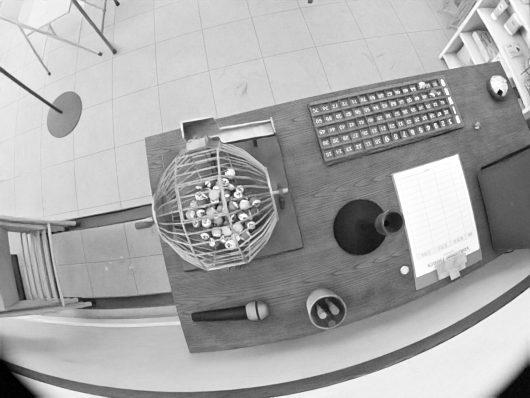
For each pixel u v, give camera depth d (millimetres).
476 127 766
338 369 505
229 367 635
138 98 1685
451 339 442
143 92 1694
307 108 821
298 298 685
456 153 764
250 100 1642
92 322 1233
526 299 410
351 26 1754
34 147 1641
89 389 449
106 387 478
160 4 1886
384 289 677
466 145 768
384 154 775
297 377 514
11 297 765
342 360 547
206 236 617
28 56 1878
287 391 447
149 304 1209
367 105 807
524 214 524
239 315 643
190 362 696
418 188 741
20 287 1365
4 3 1121
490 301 515
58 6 1403
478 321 448
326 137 784
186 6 1862
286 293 690
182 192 761
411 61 1672
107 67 1765
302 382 475
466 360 335
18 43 1942
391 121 788
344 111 805
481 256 671
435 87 805
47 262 1076
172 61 1741
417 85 809
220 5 1845
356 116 790
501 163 610
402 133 781
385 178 758
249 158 548
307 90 1643
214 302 690
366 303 670
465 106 802
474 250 679
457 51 1606
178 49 1763
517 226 552
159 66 1737
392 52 1693
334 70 1671
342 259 707
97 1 1962
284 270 707
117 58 1779
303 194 758
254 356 695
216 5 1847
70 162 1597
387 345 548
